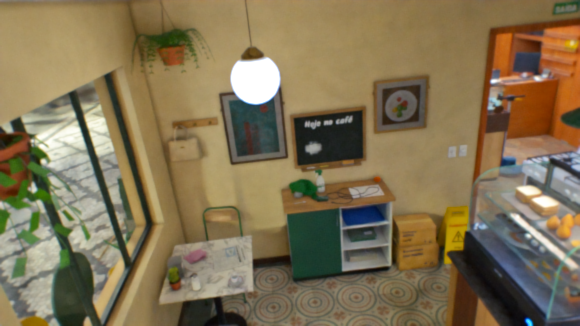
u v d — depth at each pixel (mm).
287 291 3796
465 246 2602
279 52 3344
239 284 2856
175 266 2874
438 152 3822
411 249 3805
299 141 3671
